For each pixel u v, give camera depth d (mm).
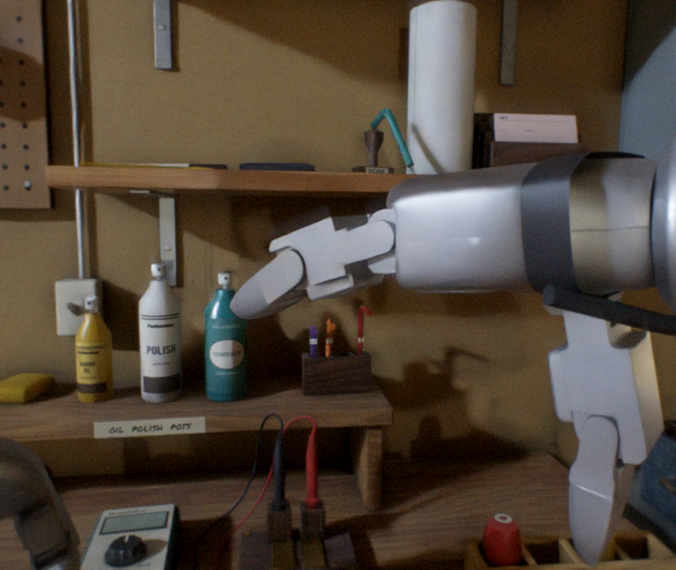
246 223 762
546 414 862
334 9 747
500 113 731
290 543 586
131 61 717
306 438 809
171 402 677
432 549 606
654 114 750
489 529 495
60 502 383
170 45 717
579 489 186
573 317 178
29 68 681
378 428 675
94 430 616
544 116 690
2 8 669
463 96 653
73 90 701
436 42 643
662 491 735
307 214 773
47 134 695
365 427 684
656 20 745
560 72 803
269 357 788
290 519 587
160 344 666
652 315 159
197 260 758
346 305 795
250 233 764
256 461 647
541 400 858
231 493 722
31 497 350
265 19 736
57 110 711
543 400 858
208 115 739
